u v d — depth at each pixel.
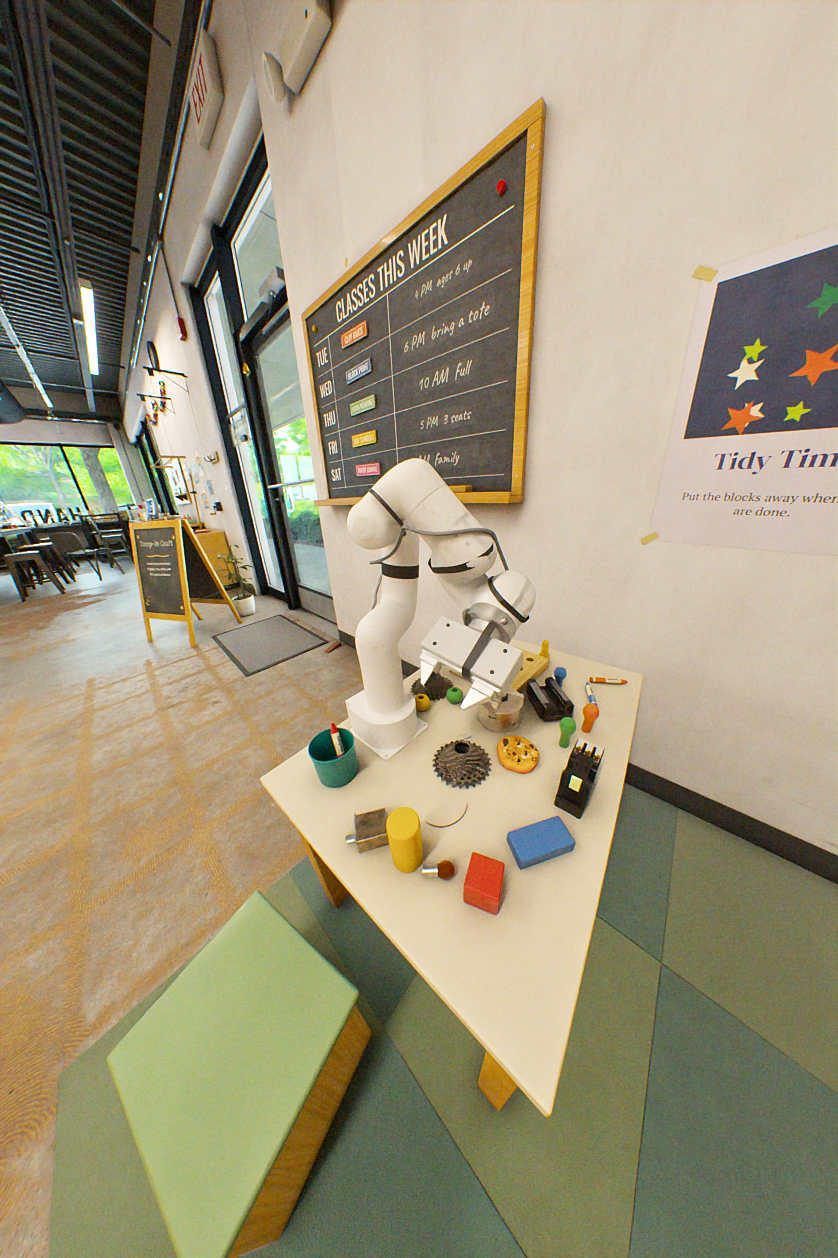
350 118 0.867
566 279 0.673
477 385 0.896
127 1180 0.381
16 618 2.863
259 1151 0.291
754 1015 0.510
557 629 1.014
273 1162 0.287
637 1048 0.488
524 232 0.672
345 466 1.457
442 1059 0.489
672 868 0.756
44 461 18.645
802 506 0.549
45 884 0.741
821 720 0.626
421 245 0.852
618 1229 0.347
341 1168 0.395
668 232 0.540
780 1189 0.362
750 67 0.416
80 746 1.221
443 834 0.435
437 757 0.571
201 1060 0.348
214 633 2.346
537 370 0.787
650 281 0.583
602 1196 0.368
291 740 1.266
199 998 0.400
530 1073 0.232
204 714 1.425
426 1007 0.551
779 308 0.486
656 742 0.902
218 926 0.674
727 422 0.582
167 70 1.534
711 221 0.501
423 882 0.376
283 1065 0.346
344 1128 0.426
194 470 3.475
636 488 0.733
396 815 0.379
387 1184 0.383
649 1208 0.358
